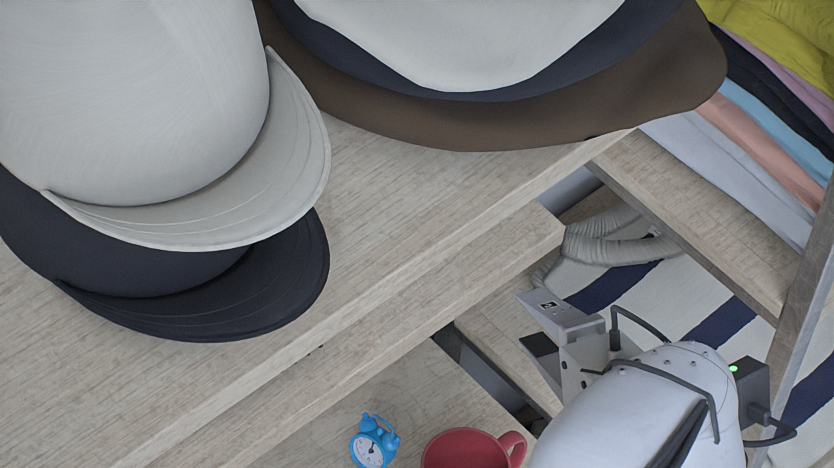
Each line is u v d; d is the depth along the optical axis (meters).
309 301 1.148
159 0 1.062
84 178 1.101
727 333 1.847
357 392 1.896
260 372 1.169
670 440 1.197
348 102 1.246
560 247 1.938
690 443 1.195
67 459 1.116
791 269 1.525
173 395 1.147
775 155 1.506
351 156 1.268
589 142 1.290
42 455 1.117
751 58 1.496
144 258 1.155
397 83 1.211
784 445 1.785
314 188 1.088
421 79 1.116
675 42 1.314
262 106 1.143
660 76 1.290
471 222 1.242
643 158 1.586
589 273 1.910
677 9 1.332
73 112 1.066
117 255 1.152
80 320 1.176
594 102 1.271
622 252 1.917
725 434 1.262
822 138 1.468
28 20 1.061
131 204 1.117
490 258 1.590
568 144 1.285
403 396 1.897
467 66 1.124
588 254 1.924
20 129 1.096
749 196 1.539
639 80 1.287
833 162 1.476
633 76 1.289
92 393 1.145
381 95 1.240
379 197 1.248
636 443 1.192
